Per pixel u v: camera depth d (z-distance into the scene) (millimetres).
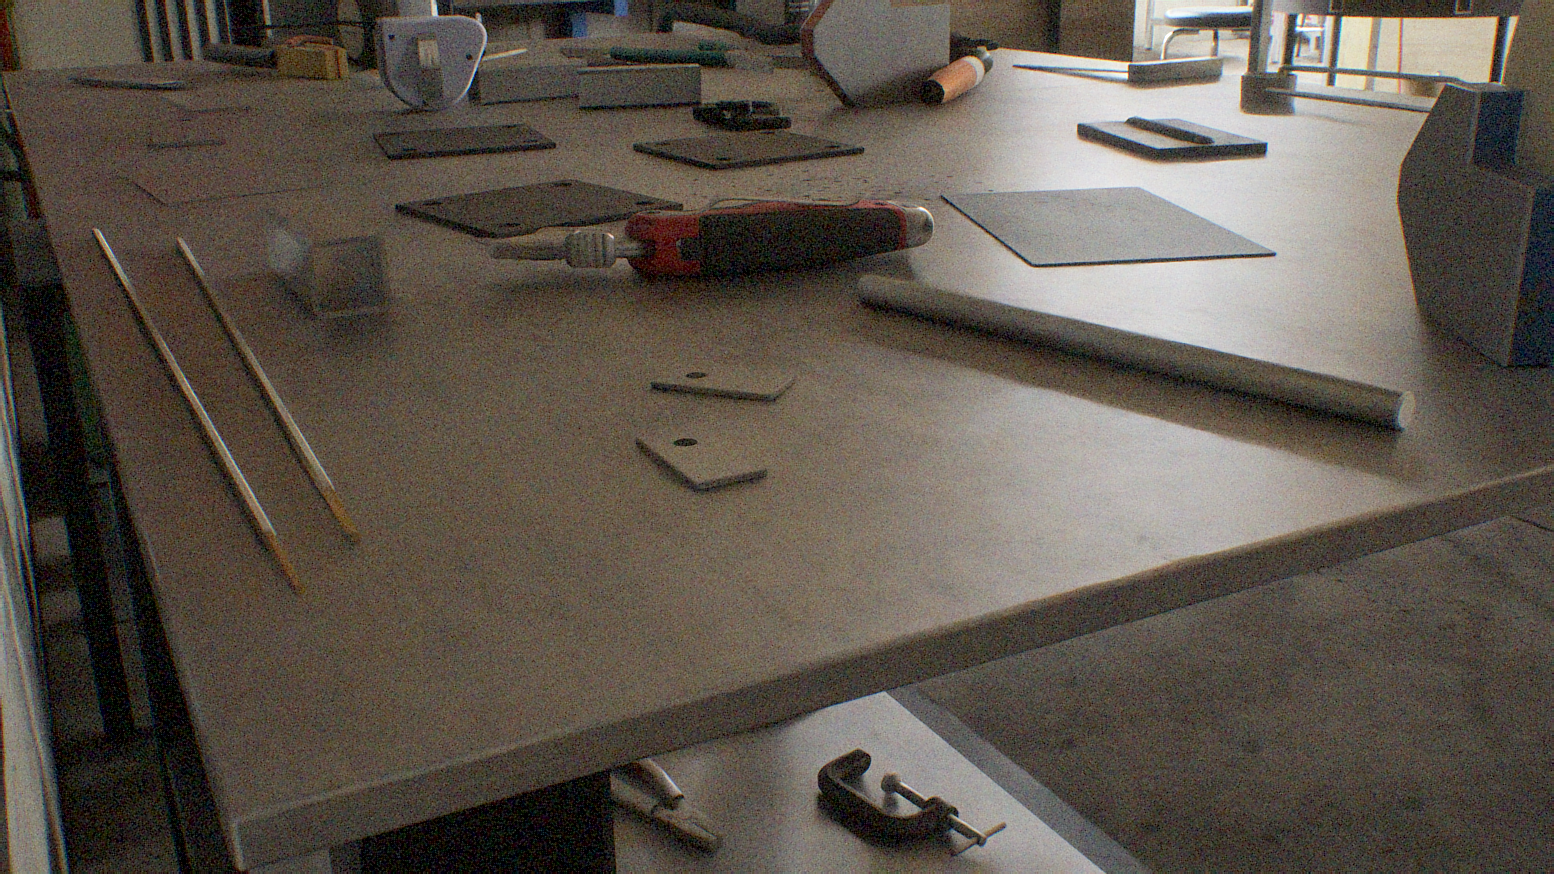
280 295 510
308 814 219
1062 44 4890
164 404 397
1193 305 472
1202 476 332
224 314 475
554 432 369
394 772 224
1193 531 303
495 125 891
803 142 800
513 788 233
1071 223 592
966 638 268
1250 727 1881
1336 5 4360
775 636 263
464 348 443
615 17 4647
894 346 435
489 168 758
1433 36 5929
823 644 260
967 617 268
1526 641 2082
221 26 1783
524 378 413
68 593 2331
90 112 1021
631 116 941
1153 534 302
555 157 788
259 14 1799
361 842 278
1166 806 1720
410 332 461
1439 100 445
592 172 740
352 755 228
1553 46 427
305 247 472
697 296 497
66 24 1710
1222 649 2078
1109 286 498
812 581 284
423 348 443
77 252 584
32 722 1478
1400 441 350
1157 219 596
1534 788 1739
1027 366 413
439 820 281
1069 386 396
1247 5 11183
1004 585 281
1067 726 1892
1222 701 1943
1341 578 2287
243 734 235
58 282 1715
